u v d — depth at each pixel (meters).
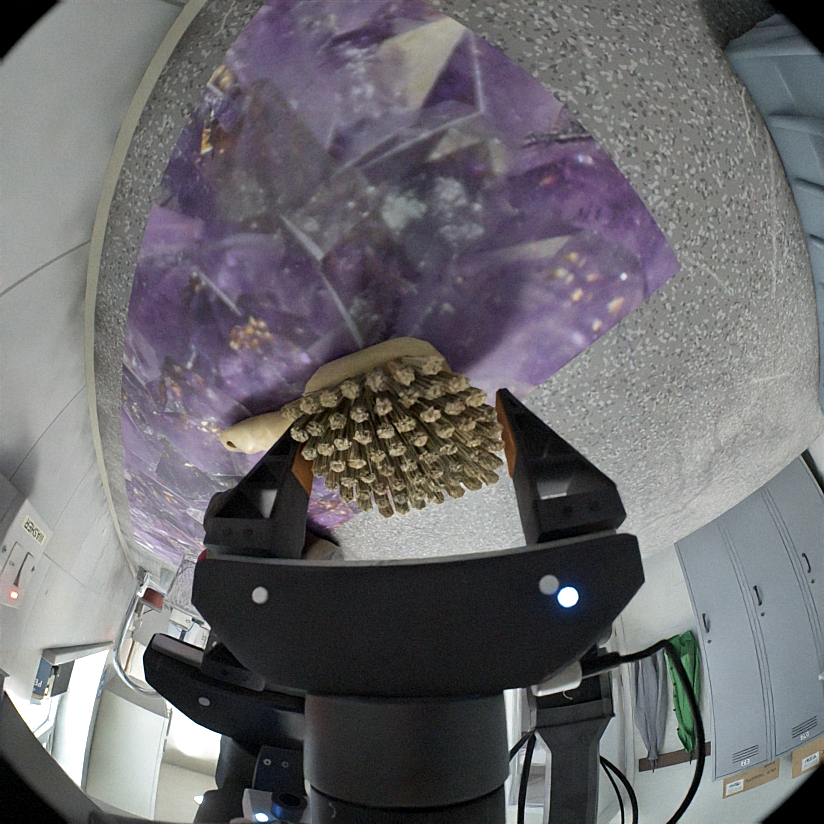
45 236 0.080
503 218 0.125
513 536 0.291
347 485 0.153
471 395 0.128
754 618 0.731
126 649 1.104
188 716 0.091
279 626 0.081
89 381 0.203
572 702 0.207
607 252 0.127
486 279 0.144
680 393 0.173
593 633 0.069
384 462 0.148
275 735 0.107
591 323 0.152
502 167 0.110
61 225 0.088
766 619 0.671
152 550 0.494
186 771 1.242
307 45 0.075
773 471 0.218
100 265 0.140
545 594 0.080
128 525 0.433
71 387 0.178
